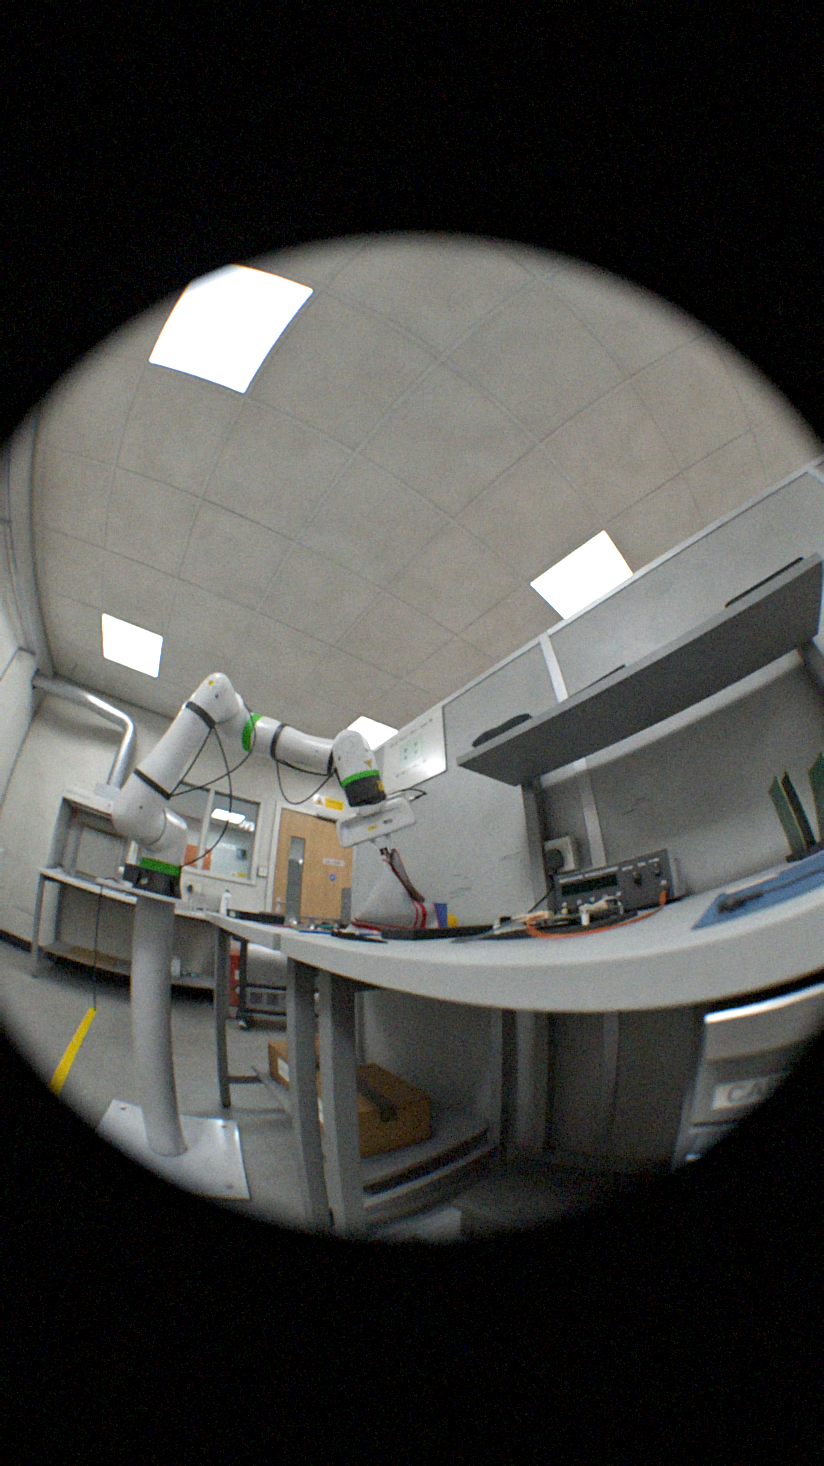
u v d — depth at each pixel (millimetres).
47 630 1765
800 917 65
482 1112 633
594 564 1715
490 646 2362
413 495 1428
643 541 1518
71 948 1420
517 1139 506
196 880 2632
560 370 808
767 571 507
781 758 450
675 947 107
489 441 1167
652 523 1404
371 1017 1164
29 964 1046
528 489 1367
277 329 637
